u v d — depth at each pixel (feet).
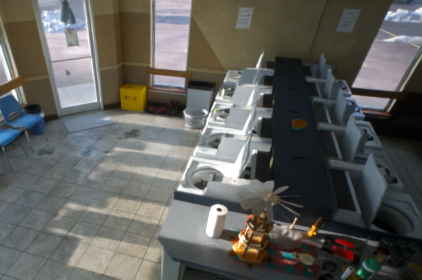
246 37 15.482
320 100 10.935
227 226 6.923
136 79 18.972
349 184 7.129
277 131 9.107
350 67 14.895
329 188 7.313
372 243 6.504
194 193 7.822
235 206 7.187
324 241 6.513
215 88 17.742
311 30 14.411
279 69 13.914
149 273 9.478
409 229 7.095
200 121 16.825
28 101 16.837
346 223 6.635
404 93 14.781
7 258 9.964
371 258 6.085
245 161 6.918
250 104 10.910
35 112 15.761
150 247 10.314
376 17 13.344
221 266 6.042
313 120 9.692
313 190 6.852
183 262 6.227
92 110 19.257
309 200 6.576
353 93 15.492
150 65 18.074
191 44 16.558
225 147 9.039
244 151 7.729
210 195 7.444
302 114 10.055
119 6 16.453
